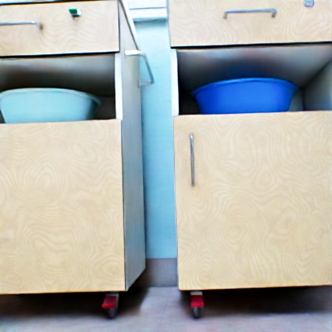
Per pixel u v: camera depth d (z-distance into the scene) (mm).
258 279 1104
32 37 1175
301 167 1123
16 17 1180
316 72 1398
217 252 1109
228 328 1037
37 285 1129
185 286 1103
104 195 1140
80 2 1178
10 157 1154
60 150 1152
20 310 1309
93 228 1135
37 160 1152
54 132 1156
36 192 1146
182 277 1105
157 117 1686
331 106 1295
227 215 1116
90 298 1458
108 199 1139
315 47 1177
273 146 1127
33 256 1135
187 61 1253
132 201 1302
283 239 1111
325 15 1151
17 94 1256
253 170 1123
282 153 1126
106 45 1168
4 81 1381
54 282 1129
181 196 1119
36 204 1144
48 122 1158
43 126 1158
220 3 1154
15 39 1176
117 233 1133
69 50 1170
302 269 1106
